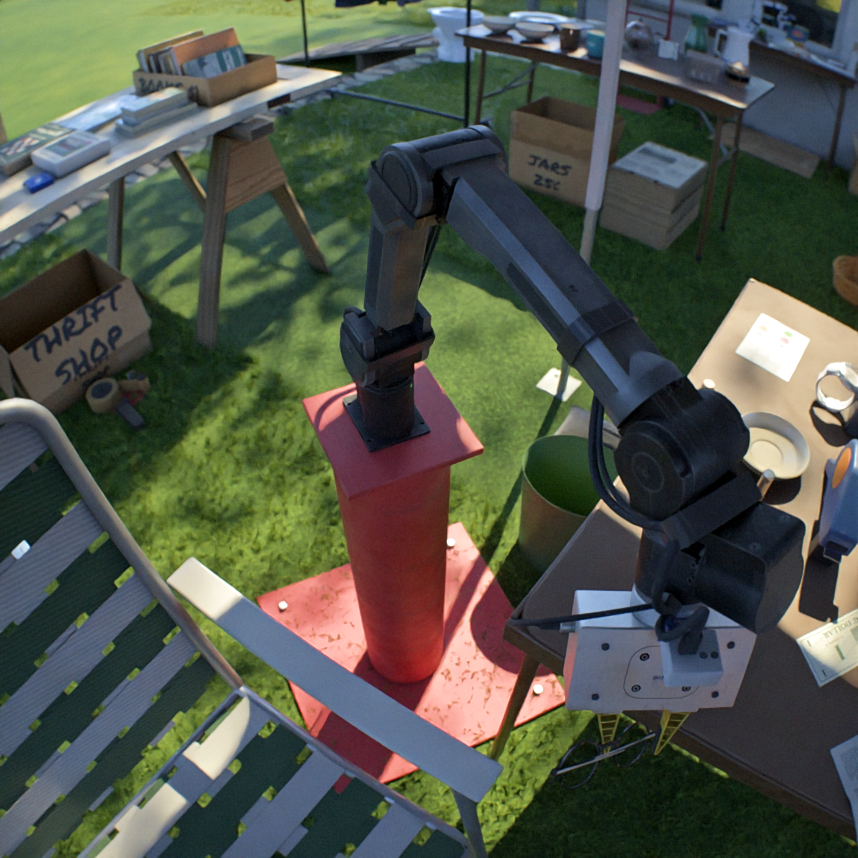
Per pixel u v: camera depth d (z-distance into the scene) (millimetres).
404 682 1309
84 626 665
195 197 2482
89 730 695
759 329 997
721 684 435
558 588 692
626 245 2476
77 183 1374
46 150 1478
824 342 982
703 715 581
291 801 792
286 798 795
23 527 576
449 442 806
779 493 769
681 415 368
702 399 377
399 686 1309
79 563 646
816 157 3383
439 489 855
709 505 363
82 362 1801
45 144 1535
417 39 5352
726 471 380
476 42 2288
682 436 357
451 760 621
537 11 5210
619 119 2563
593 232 1495
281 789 805
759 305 1046
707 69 1921
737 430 370
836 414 865
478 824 762
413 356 728
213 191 1792
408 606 1042
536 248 415
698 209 2646
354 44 6128
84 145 1458
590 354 394
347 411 843
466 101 2954
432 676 1324
